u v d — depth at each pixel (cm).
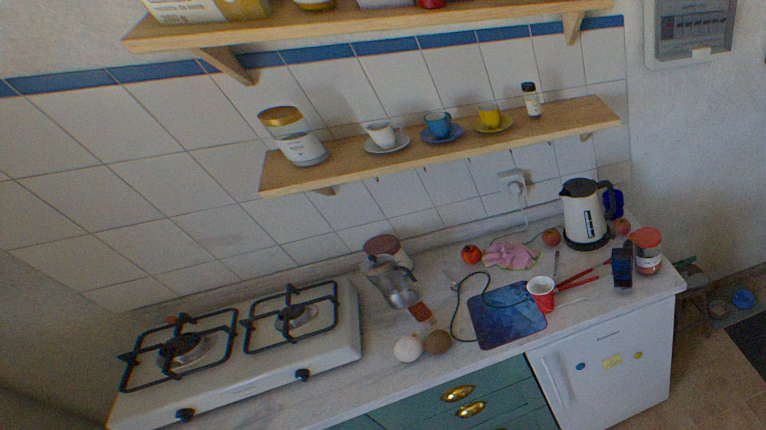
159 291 111.5
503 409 138.2
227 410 99.4
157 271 108.2
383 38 98.0
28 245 92.8
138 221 99.2
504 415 139.8
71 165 87.5
